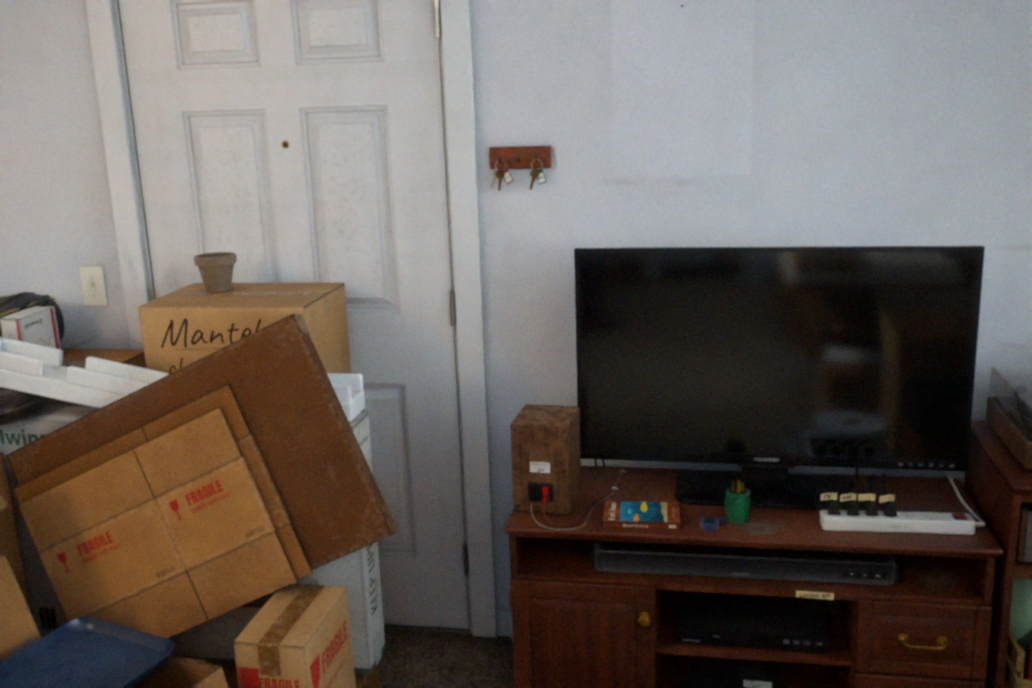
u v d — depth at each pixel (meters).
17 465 2.614
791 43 2.590
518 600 2.544
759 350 2.555
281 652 2.246
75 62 2.957
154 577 2.537
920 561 2.546
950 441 2.525
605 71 2.691
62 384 2.624
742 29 2.603
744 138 2.669
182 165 2.978
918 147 2.596
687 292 2.552
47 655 2.263
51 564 2.588
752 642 2.512
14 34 2.970
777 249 2.484
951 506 2.527
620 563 2.528
